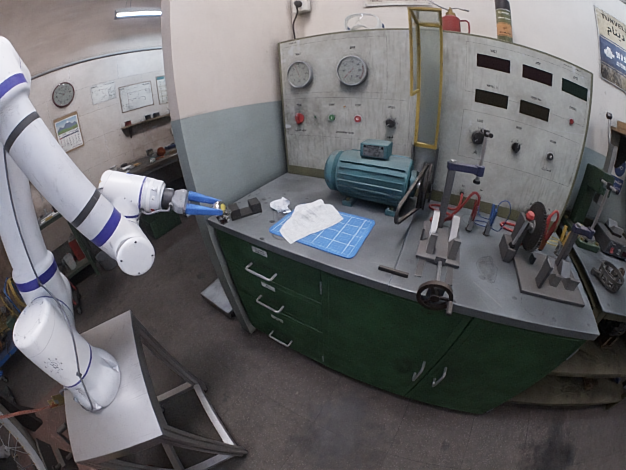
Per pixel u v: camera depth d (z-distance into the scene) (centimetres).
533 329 33.7
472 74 56.2
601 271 33.1
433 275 52.3
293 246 66.3
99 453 15.0
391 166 72.4
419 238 66.2
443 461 51.1
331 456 64.3
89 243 175.5
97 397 26.0
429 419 73.3
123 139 191.7
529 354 37.9
